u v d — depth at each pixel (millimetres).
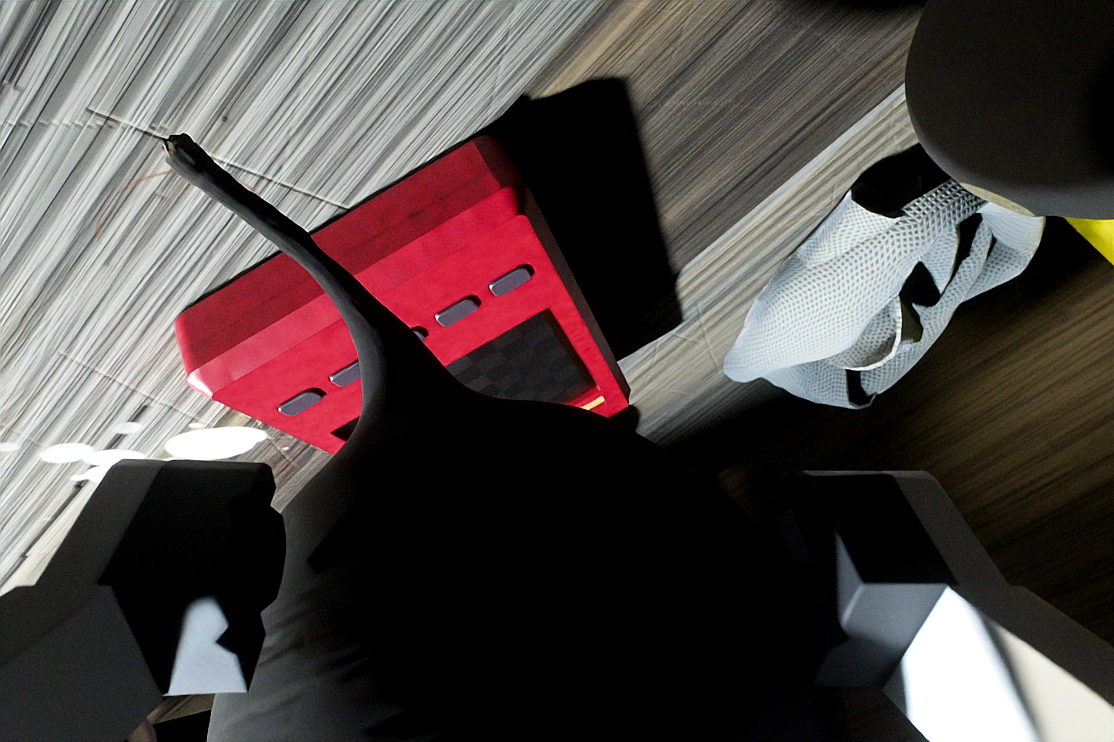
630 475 88
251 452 249
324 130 155
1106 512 434
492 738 66
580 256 238
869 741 490
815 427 540
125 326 176
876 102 240
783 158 243
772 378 361
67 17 116
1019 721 64
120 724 66
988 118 171
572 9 157
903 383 509
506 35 155
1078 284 458
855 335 299
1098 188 167
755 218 270
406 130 164
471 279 179
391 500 83
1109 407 440
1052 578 445
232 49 131
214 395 171
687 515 85
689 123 206
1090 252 457
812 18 193
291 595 81
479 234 166
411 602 73
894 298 286
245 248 172
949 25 175
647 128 200
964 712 69
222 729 81
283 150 154
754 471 562
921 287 307
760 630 79
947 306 333
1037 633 62
